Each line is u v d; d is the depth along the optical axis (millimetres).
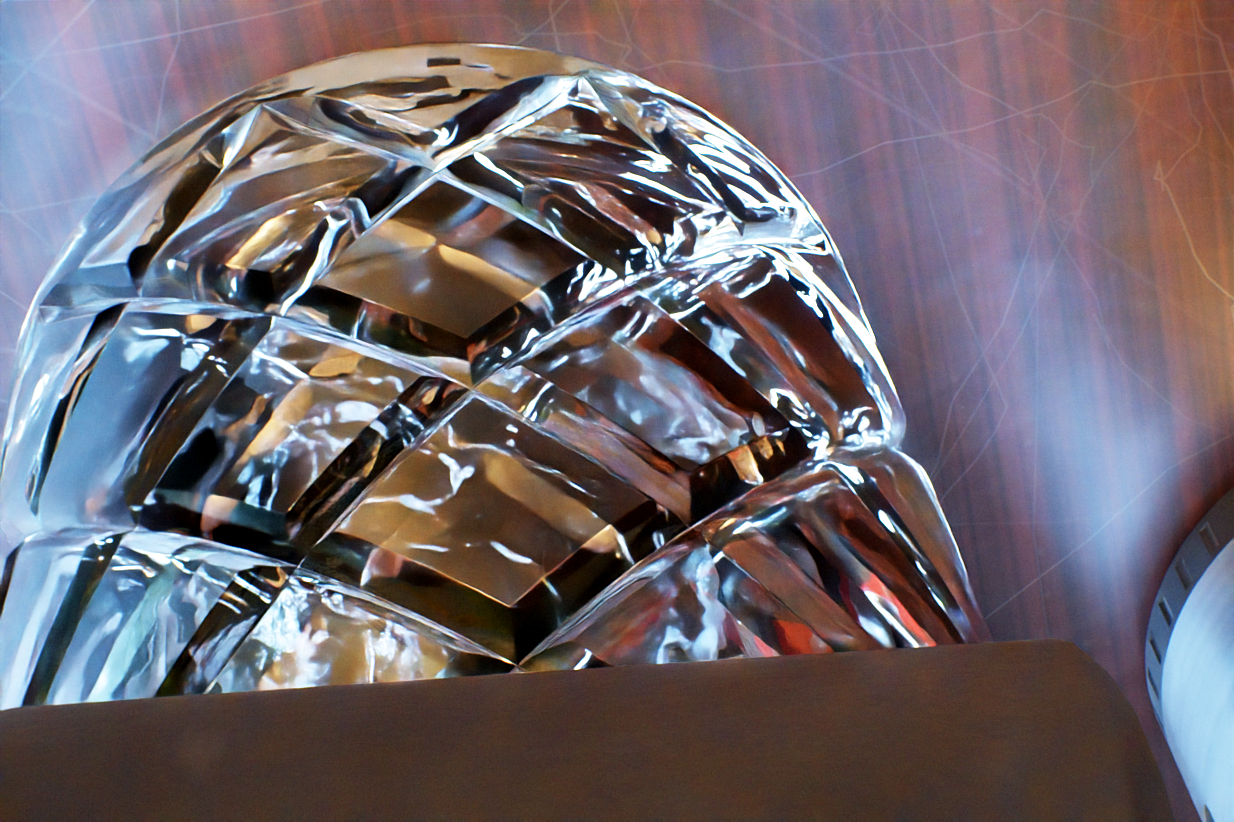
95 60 304
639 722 89
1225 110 322
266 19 304
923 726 87
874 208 323
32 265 315
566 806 84
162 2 302
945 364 333
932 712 88
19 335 319
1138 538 348
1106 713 87
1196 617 340
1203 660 336
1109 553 349
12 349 319
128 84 306
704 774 85
